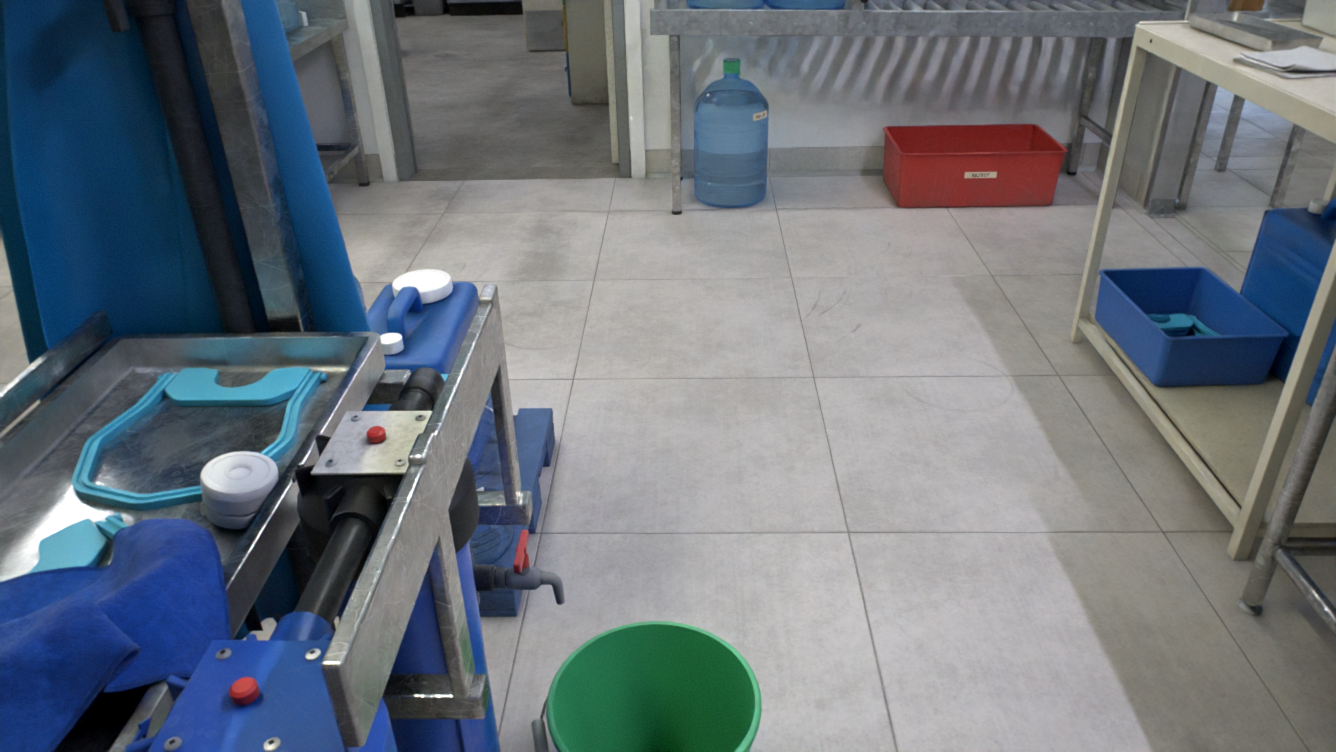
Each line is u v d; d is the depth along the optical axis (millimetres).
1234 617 1632
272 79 997
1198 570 1735
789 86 3559
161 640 638
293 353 1058
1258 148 3882
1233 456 1891
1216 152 3849
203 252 1021
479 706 709
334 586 646
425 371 889
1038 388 2299
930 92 3557
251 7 965
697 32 3074
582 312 2718
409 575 560
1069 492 1944
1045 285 2800
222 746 510
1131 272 2365
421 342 1676
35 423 915
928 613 1658
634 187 3647
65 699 603
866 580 1733
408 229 3318
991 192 3341
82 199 985
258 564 751
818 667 1558
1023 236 3131
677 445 2124
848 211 3368
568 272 2965
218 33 922
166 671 626
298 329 1082
